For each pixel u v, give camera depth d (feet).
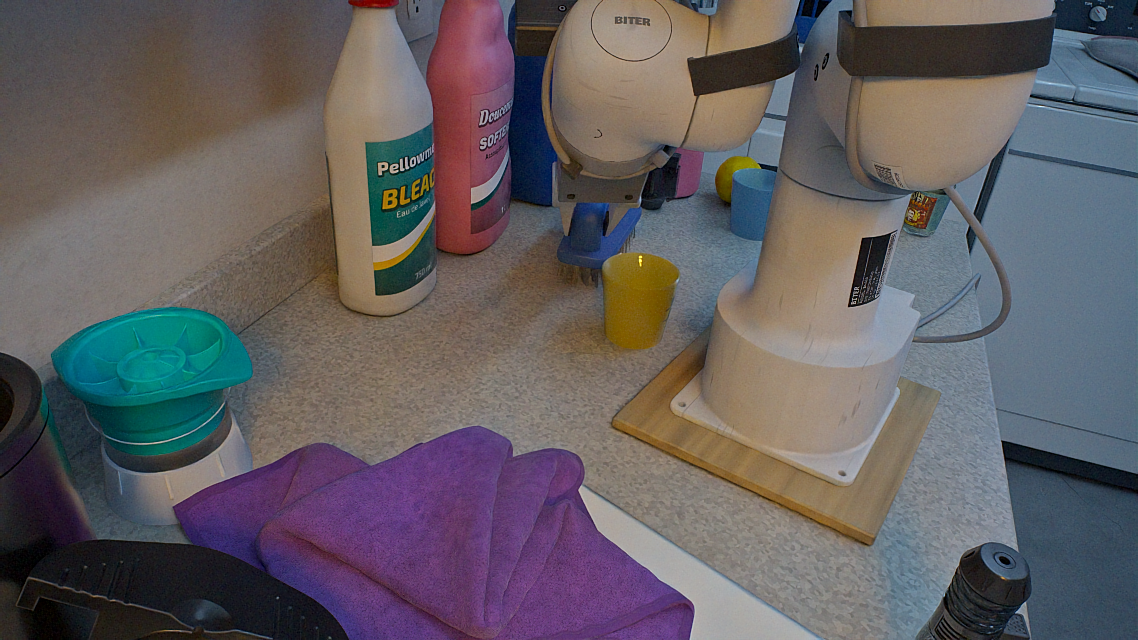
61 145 1.481
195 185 1.843
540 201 2.801
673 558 1.481
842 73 1.149
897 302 1.797
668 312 2.253
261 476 1.572
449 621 1.270
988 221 5.447
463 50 2.168
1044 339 5.694
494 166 2.407
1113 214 5.135
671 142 1.482
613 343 2.099
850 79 1.108
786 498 1.593
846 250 1.503
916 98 1.051
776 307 1.628
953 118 1.055
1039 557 5.482
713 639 1.332
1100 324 5.500
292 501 1.483
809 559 1.499
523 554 1.379
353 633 1.262
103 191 1.600
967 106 1.043
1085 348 5.617
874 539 1.515
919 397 1.910
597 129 1.477
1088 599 5.173
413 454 1.505
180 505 1.452
